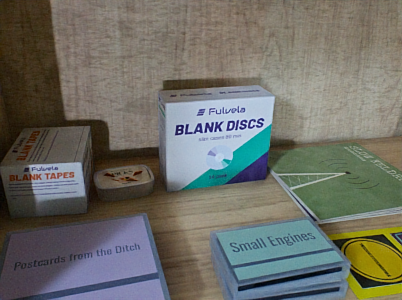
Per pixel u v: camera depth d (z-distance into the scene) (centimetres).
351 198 48.3
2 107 50.3
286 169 54.9
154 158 58.9
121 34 51.1
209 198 49.1
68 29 49.3
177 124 46.3
